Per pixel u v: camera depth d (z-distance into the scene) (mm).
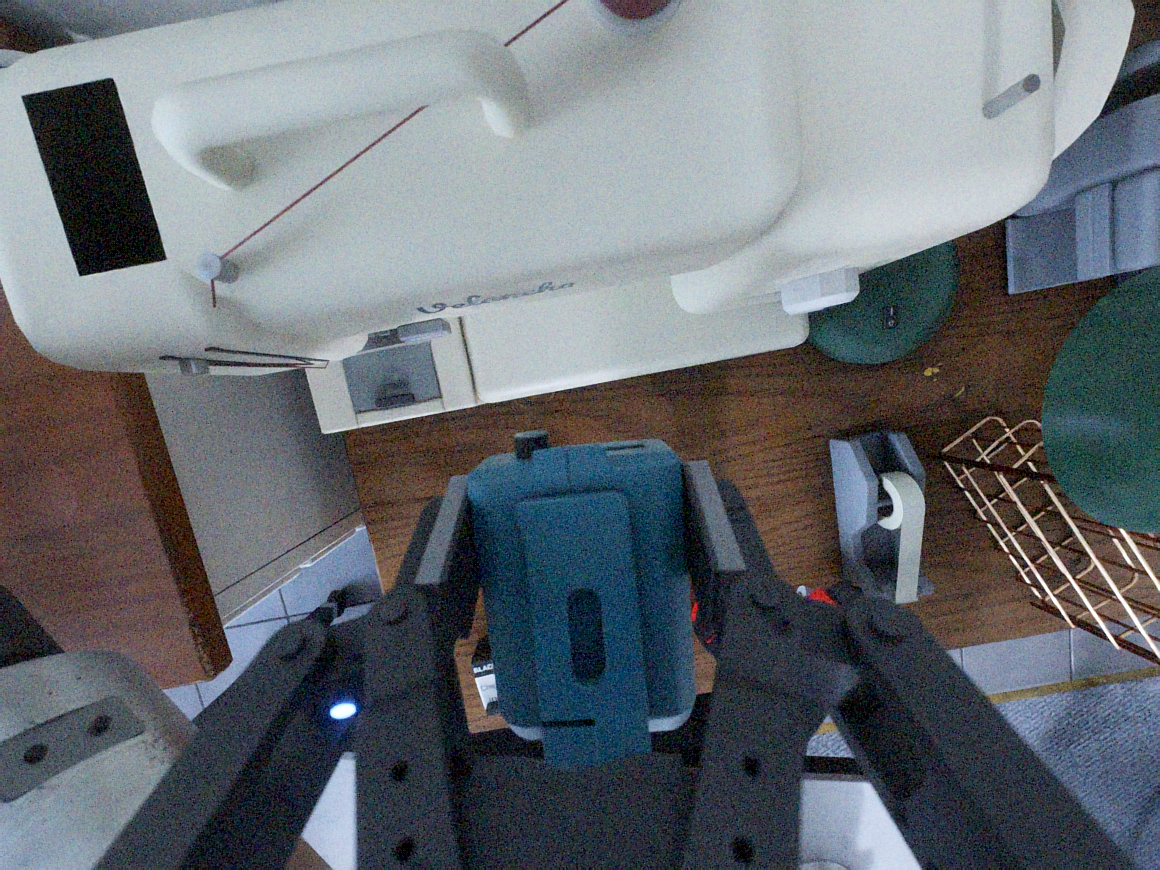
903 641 74
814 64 155
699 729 953
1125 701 1308
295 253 148
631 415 441
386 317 190
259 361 209
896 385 439
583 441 444
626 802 62
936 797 64
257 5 295
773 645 76
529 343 347
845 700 83
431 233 148
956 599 470
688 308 318
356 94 114
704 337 348
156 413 307
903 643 74
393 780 62
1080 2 160
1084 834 54
